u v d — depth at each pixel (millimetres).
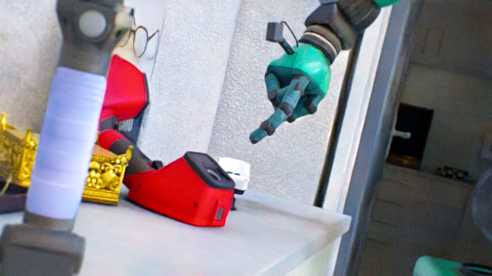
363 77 1928
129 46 1232
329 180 1946
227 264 705
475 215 1006
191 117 1854
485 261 4737
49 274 473
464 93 5226
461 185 4737
